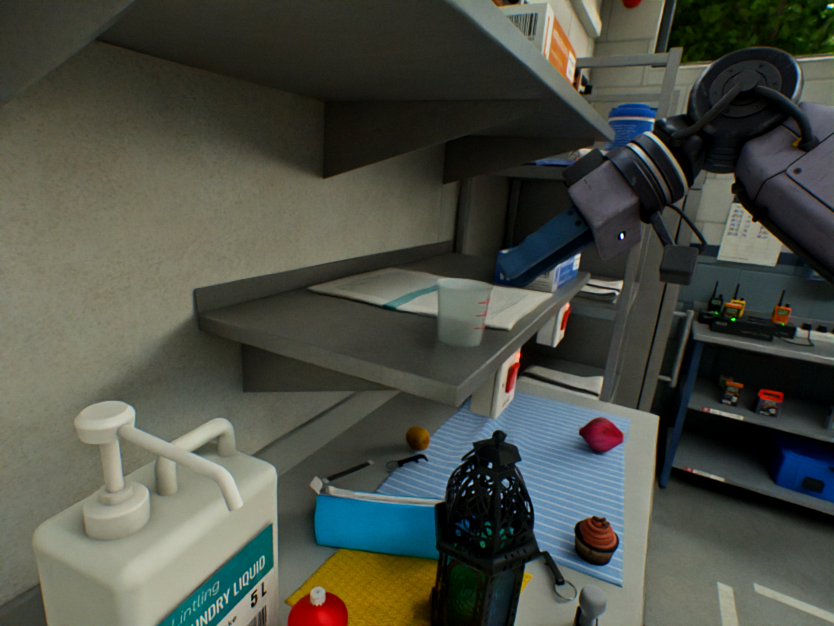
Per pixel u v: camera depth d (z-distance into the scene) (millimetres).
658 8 2486
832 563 2100
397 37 404
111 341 572
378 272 1004
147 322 608
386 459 965
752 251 2511
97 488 594
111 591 360
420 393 516
